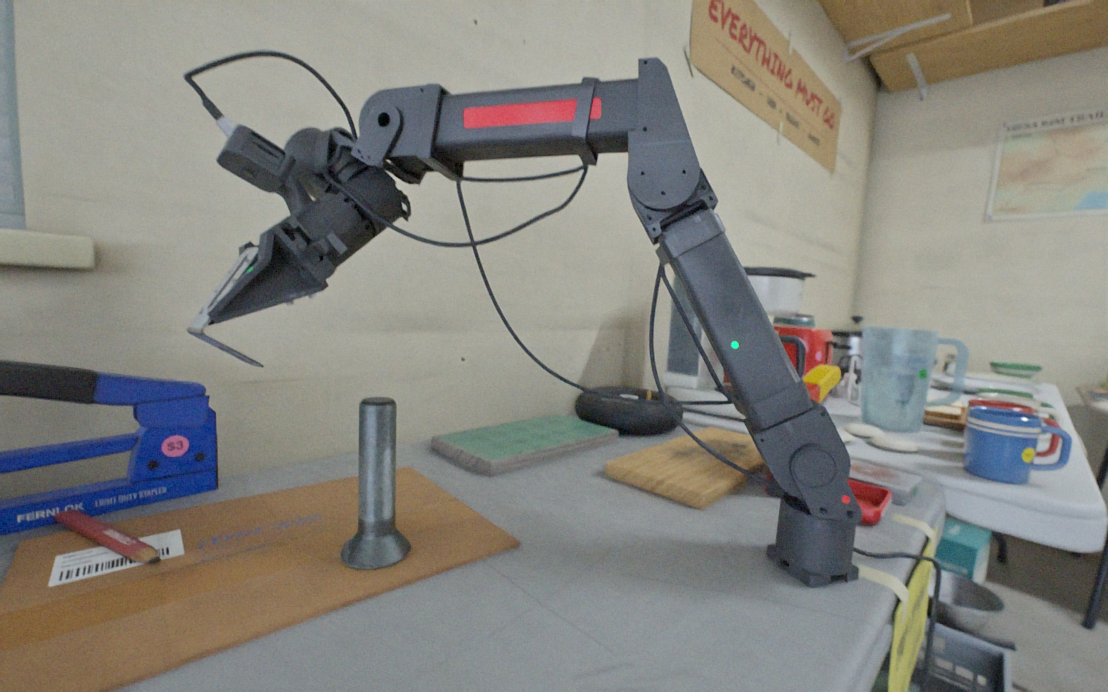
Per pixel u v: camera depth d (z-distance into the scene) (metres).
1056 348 2.151
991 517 0.680
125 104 0.515
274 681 0.279
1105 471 1.944
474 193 0.838
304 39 0.626
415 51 0.733
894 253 2.543
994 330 2.287
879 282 2.595
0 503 0.424
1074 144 2.088
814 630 0.350
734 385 0.419
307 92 0.635
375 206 0.460
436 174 0.782
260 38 0.592
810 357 1.162
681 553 0.450
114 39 0.504
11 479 0.488
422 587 0.376
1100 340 2.062
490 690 0.281
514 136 0.425
